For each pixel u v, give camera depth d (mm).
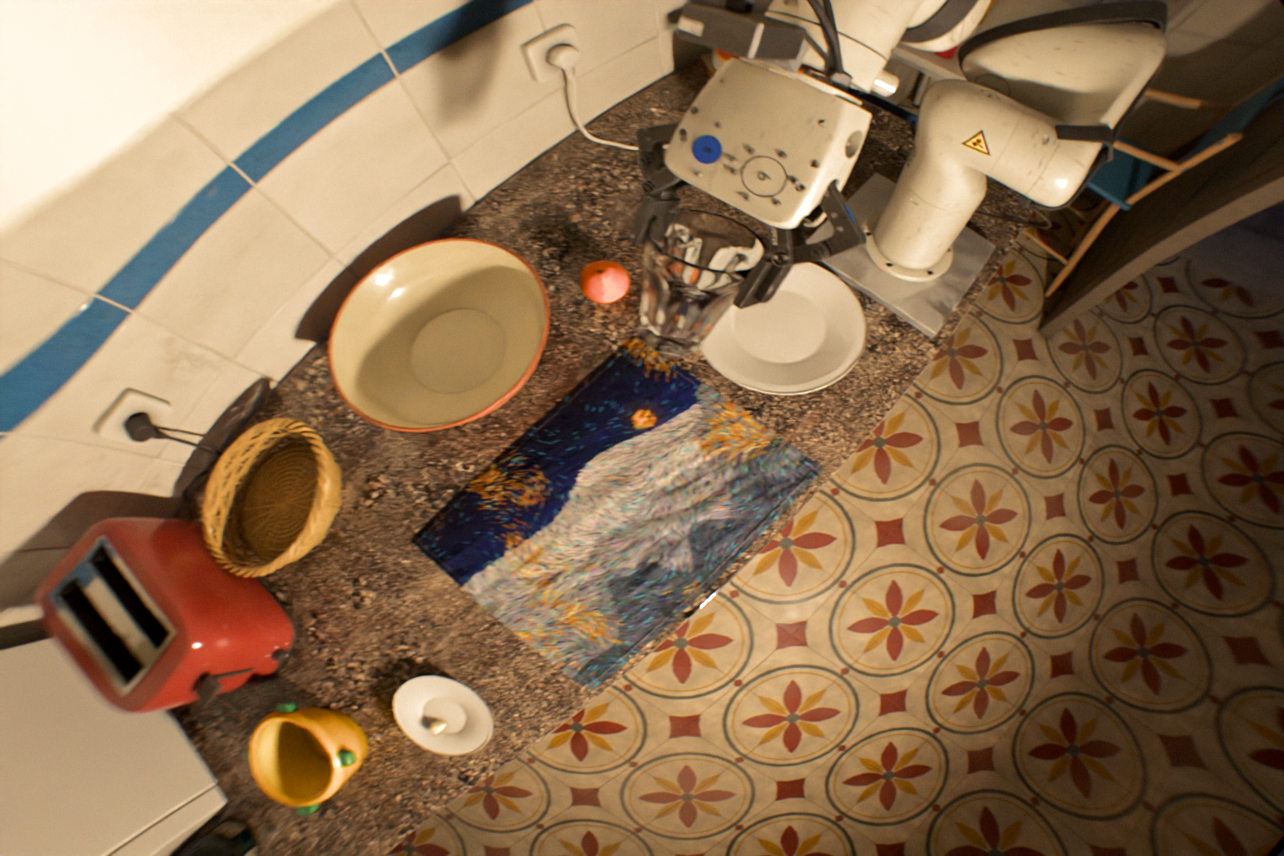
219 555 587
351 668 598
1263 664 1176
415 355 707
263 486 676
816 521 1468
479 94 614
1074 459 1420
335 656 604
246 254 533
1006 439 1469
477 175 741
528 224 756
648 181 357
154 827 478
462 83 578
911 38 265
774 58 210
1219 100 1213
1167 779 1121
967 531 1408
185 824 494
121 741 516
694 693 1359
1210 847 1081
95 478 526
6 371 386
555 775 1307
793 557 1446
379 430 687
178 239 439
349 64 439
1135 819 1104
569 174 777
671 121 794
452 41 507
